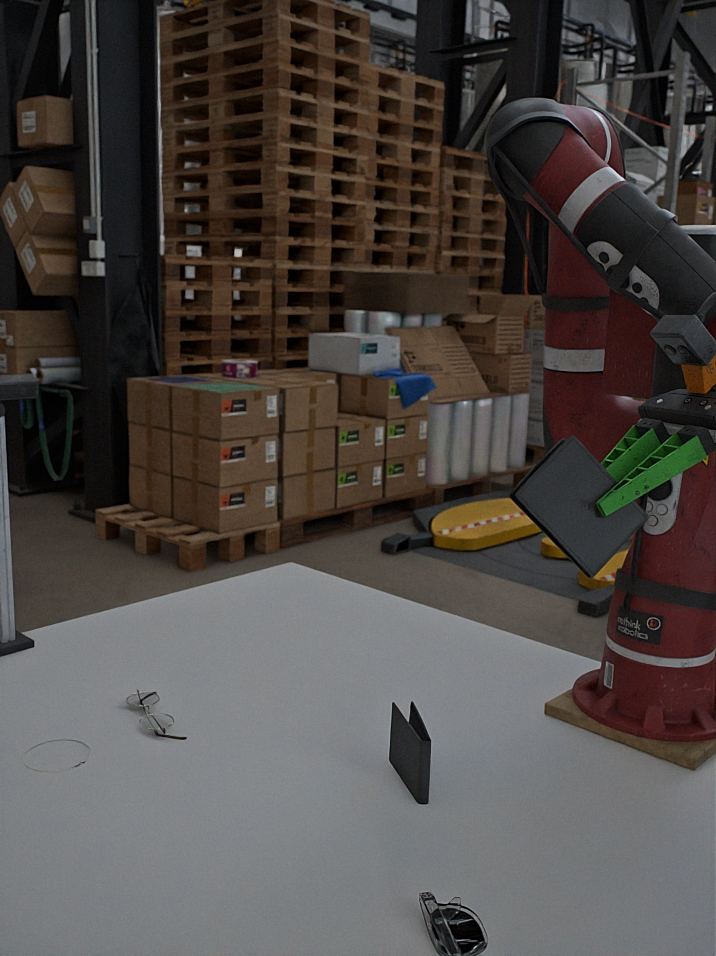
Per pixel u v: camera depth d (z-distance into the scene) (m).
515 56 7.355
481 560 4.624
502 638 1.508
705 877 0.908
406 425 5.306
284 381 4.867
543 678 1.358
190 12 6.127
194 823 0.972
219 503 4.402
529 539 5.034
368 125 6.279
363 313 5.876
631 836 0.972
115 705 1.233
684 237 1.039
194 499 4.528
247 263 5.701
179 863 0.905
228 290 5.627
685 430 0.819
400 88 6.448
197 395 4.410
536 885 0.888
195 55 6.113
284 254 5.883
